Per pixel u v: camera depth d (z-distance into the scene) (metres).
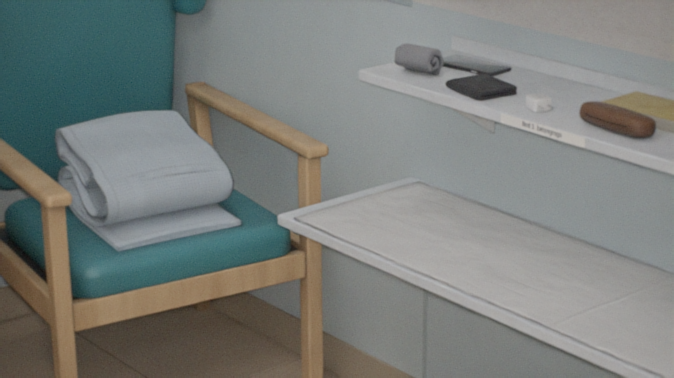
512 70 2.921
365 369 3.586
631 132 2.465
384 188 3.219
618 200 2.834
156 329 3.955
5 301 3.995
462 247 2.866
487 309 2.618
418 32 3.175
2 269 3.441
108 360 3.777
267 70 3.642
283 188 3.701
